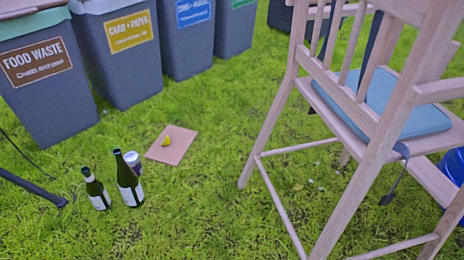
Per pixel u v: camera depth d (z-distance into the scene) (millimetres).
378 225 1026
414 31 2355
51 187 1155
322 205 1115
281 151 1045
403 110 411
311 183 1194
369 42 466
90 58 1394
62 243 986
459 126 618
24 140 1360
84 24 1204
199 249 979
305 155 1313
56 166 1227
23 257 945
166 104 1582
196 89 1686
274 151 1040
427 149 567
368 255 759
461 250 977
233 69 1828
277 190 1150
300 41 684
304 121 1491
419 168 846
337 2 501
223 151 1310
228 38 1854
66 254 956
